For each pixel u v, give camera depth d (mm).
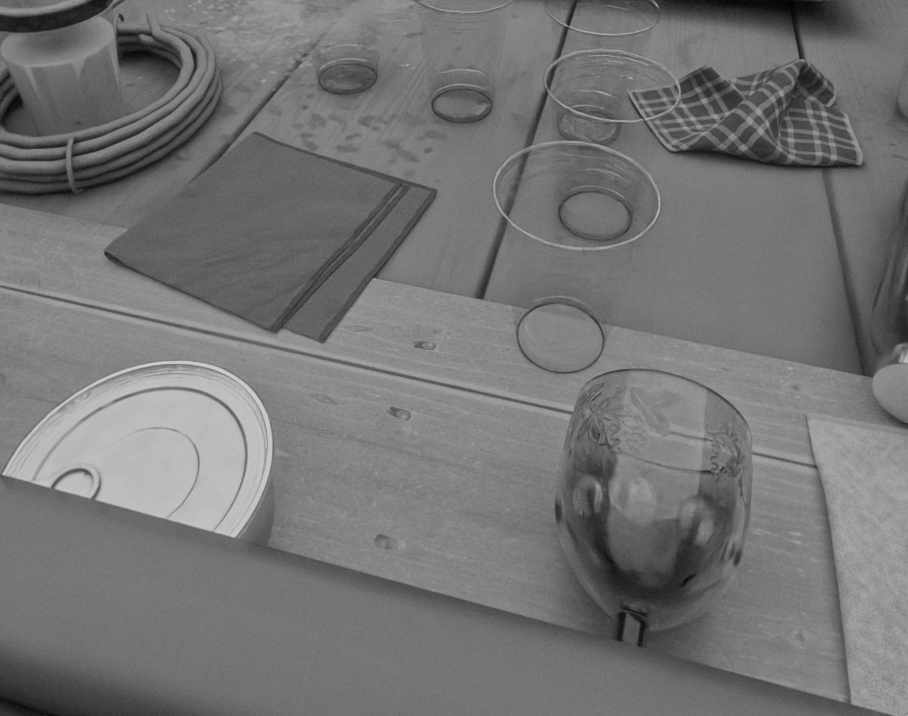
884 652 354
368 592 94
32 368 478
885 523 405
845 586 377
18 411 453
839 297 552
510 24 882
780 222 617
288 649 89
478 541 400
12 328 502
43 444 388
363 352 496
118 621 91
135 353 489
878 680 345
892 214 629
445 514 411
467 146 688
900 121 741
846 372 499
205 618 91
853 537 395
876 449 446
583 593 381
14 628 90
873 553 391
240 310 516
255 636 90
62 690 87
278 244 569
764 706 86
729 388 482
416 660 88
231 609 92
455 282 553
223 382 423
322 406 462
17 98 729
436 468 432
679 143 687
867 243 600
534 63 811
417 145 687
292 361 488
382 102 742
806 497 425
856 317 544
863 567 383
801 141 697
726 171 669
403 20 882
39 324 506
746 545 402
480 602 376
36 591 93
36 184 607
